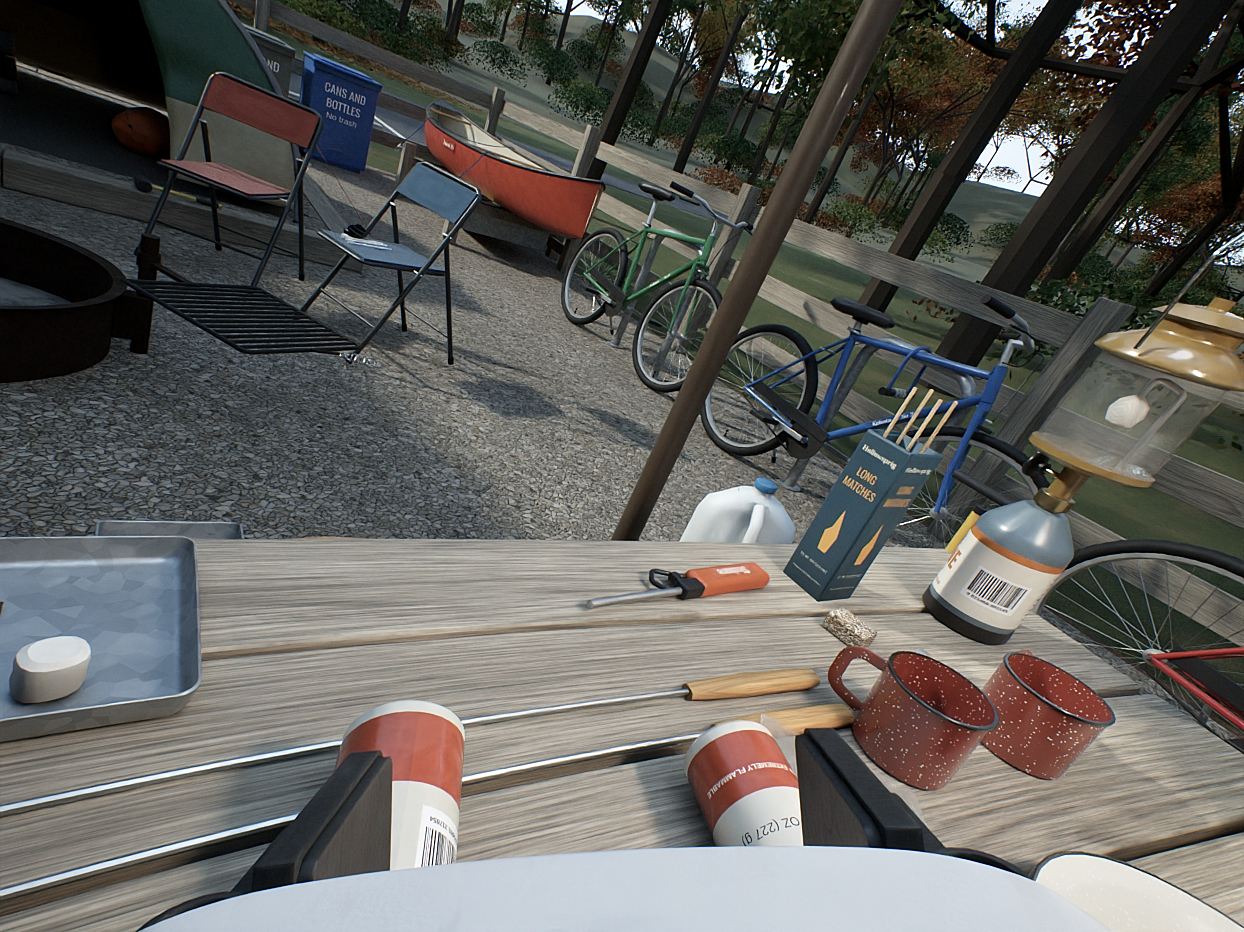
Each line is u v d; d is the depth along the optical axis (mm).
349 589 631
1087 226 14354
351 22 32268
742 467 3377
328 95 6817
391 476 2267
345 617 600
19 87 4692
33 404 2048
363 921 76
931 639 895
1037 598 908
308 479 2109
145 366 2415
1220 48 13732
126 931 383
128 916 388
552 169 7037
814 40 11215
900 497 839
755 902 75
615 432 3248
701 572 808
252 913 79
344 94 6860
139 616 540
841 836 126
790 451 3140
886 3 1267
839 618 820
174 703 470
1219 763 870
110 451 1956
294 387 2612
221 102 3269
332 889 81
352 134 7035
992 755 730
